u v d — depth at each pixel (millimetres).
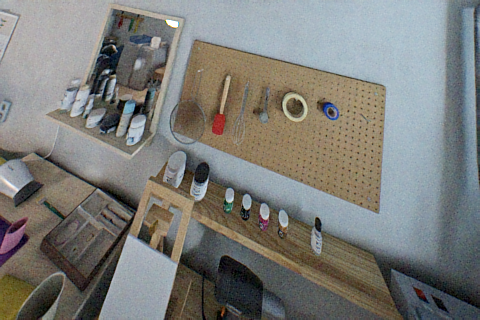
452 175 495
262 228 499
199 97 670
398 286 430
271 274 532
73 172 731
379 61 588
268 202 571
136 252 440
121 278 423
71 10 919
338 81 585
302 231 517
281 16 686
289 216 551
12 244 496
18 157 801
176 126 665
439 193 493
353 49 611
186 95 682
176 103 701
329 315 488
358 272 451
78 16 901
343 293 412
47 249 498
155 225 429
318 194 548
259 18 703
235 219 516
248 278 458
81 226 555
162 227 437
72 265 473
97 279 472
